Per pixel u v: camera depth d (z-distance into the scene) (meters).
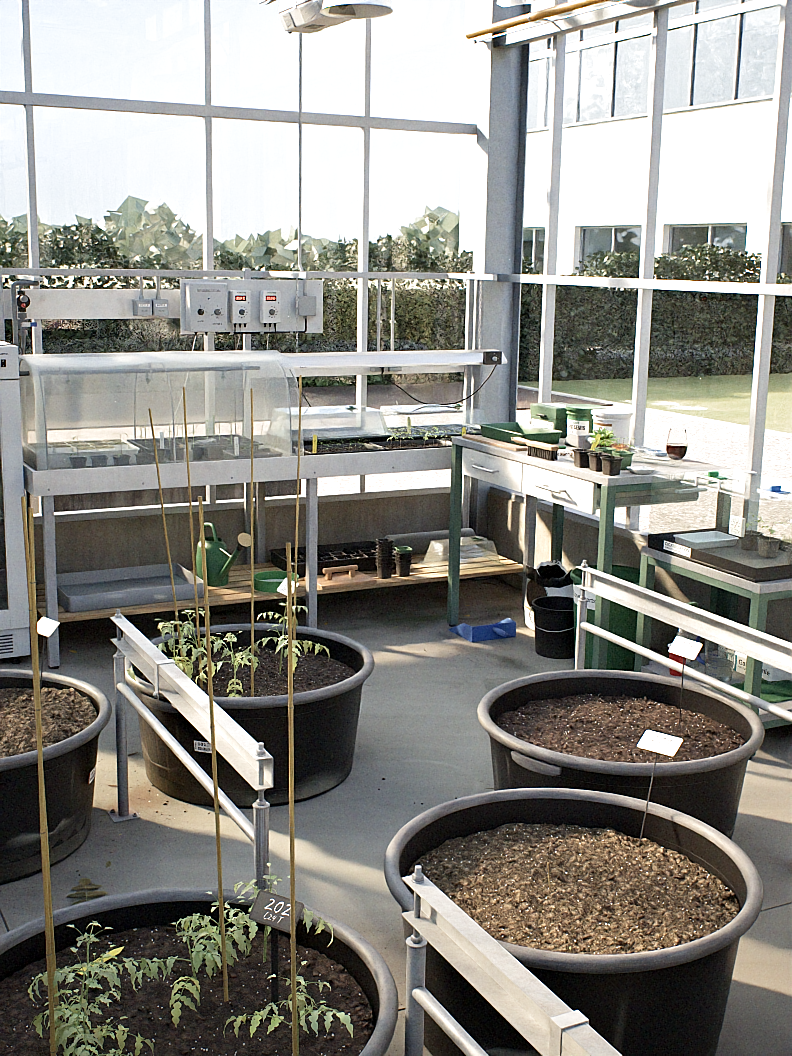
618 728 3.845
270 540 6.384
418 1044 2.264
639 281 5.576
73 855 3.634
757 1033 2.853
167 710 3.874
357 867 3.593
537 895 2.836
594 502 4.870
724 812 3.556
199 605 5.526
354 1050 2.254
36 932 2.520
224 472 5.398
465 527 6.749
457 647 5.633
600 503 4.816
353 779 4.195
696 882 2.908
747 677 4.374
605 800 3.174
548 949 2.614
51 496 5.103
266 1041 2.265
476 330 6.616
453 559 5.872
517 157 6.527
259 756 2.748
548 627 5.471
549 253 6.194
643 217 5.523
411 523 6.729
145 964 2.375
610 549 4.830
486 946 2.008
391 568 5.992
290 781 2.052
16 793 3.400
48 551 5.140
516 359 6.696
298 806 3.983
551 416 5.790
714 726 3.858
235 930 2.434
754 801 4.080
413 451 5.786
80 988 2.412
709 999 2.610
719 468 5.031
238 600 5.604
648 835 3.129
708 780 3.455
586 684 4.133
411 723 4.707
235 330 6.011
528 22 5.877
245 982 2.451
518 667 5.373
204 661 3.921
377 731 4.622
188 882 3.490
